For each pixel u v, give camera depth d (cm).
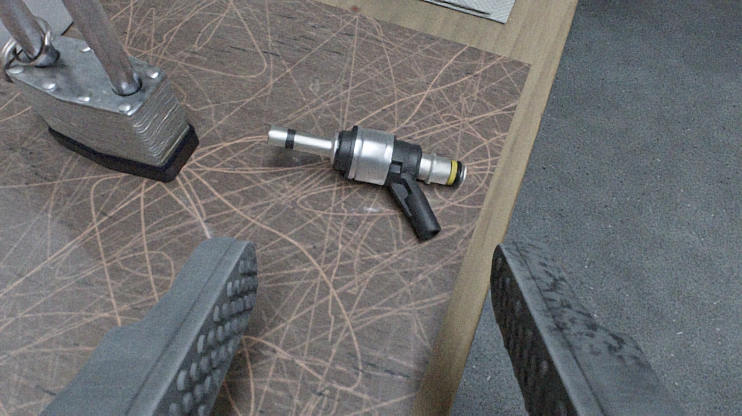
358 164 18.5
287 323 17.3
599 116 140.2
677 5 164.1
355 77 22.9
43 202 19.3
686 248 120.7
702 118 140.8
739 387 105.0
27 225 18.8
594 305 113.0
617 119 139.8
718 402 103.5
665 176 130.8
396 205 19.7
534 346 8.5
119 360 7.4
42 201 19.4
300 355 16.8
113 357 7.5
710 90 146.0
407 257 18.6
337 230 19.1
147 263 18.2
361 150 18.4
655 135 137.4
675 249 120.5
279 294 17.8
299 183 20.1
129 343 7.8
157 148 18.5
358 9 25.3
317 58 23.4
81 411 6.5
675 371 106.3
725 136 137.8
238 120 21.5
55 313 17.2
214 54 23.4
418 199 18.4
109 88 17.1
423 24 24.9
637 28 158.2
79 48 17.9
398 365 16.7
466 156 20.9
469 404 102.0
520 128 21.8
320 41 24.0
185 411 7.6
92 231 18.8
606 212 125.0
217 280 9.6
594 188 128.4
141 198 19.5
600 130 137.7
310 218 19.3
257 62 23.2
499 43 24.4
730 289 115.8
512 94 22.7
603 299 113.8
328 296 17.8
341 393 16.2
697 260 119.2
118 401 6.6
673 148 135.3
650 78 147.8
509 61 23.7
